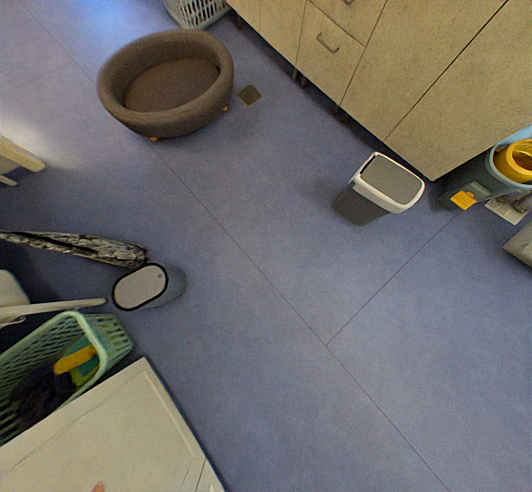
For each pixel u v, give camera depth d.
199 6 1.420
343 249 1.138
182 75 1.235
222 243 1.151
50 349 1.036
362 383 0.986
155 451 0.707
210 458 0.927
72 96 1.386
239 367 1.004
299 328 1.043
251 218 1.186
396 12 0.811
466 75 0.778
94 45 1.481
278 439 0.939
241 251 1.140
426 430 0.949
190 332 1.043
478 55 0.735
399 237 1.152
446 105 0.862
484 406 0.971
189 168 1.266
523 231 1.131
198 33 1.201
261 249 1.141
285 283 1.096
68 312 0.834
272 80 1.418
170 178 1.250
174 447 0.771
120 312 1.070
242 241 1.153
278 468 0.918
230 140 1.311
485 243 1.141
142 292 0.869
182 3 1.335
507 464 0.930
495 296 1.077
